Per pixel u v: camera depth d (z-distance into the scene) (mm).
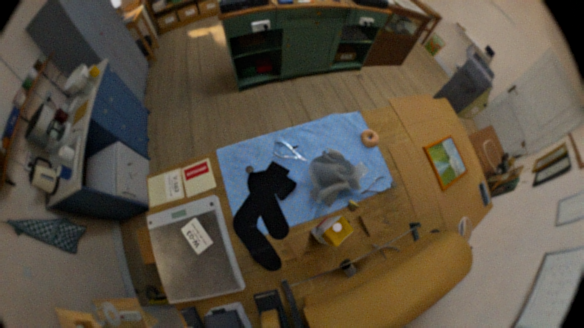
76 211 858
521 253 231
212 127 1730
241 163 705
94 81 845
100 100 908
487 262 362
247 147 723
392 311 301
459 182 712
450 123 820
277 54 1647
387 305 312
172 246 555
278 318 468
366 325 294
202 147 1669
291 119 1773
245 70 1703
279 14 1075
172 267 534
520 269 190
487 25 939
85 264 825
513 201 525
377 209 671
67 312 352
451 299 349
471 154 766
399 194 690
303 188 685
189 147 1667
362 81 1971
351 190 688
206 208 604
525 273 159
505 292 186
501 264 288
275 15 1076
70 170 629
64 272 583
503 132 1449
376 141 721
